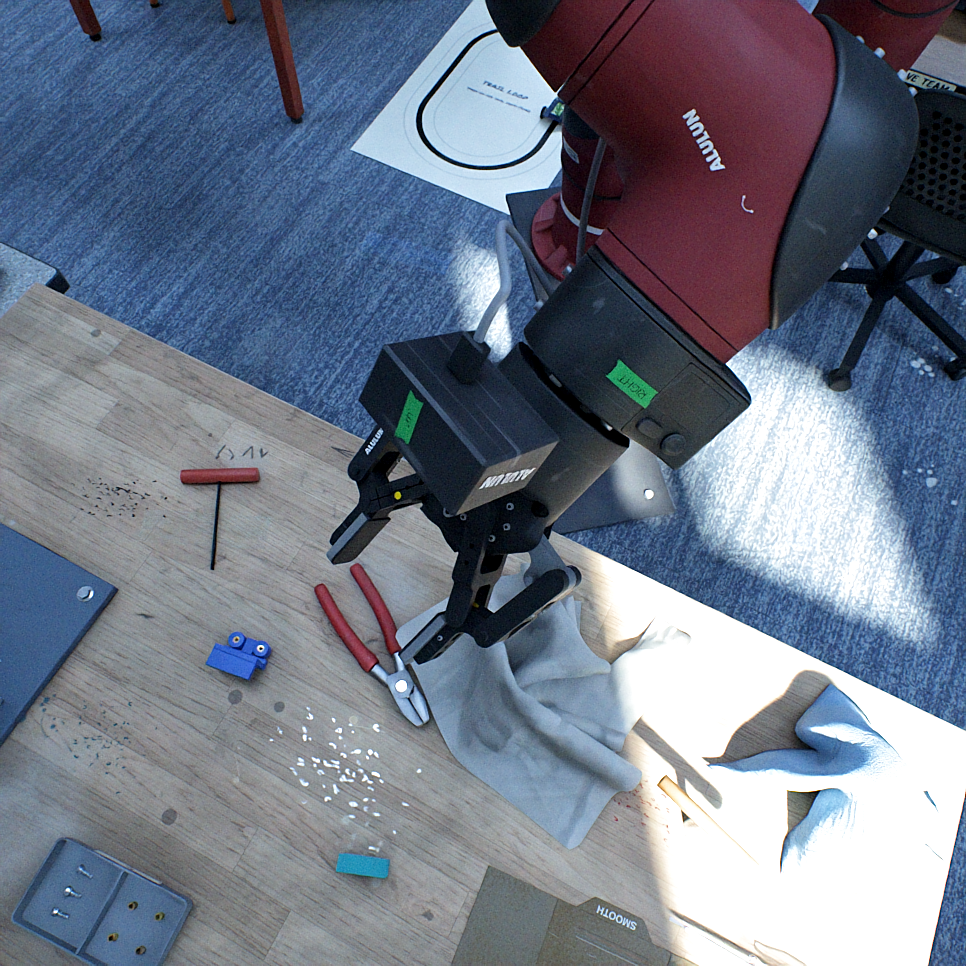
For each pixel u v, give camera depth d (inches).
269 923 26.04
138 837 27.04
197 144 87.05
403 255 81.09
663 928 26.30
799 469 71.62
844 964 26.00
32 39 93.69
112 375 35.02
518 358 14.24
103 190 83.73
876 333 78.54
